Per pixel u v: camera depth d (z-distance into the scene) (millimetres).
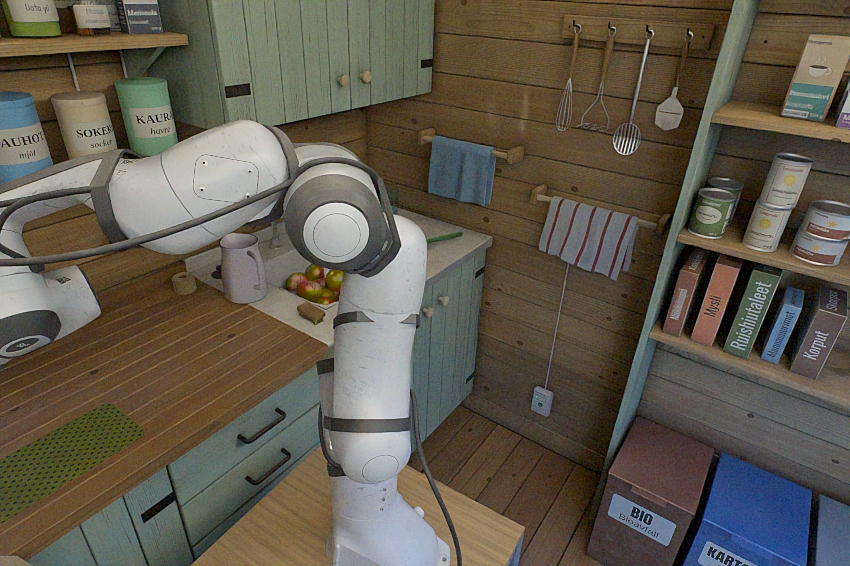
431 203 2088
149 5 1168
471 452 2203
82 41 1043
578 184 1710
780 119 1171
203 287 1573
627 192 1630
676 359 1747
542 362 2073
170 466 1075
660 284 1424
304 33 1356
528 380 2150
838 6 1197
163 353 1293
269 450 1318
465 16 1713
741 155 1418
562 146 1693
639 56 1468
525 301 2009
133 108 1232
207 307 1480
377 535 857
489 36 1693
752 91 1350
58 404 1129
